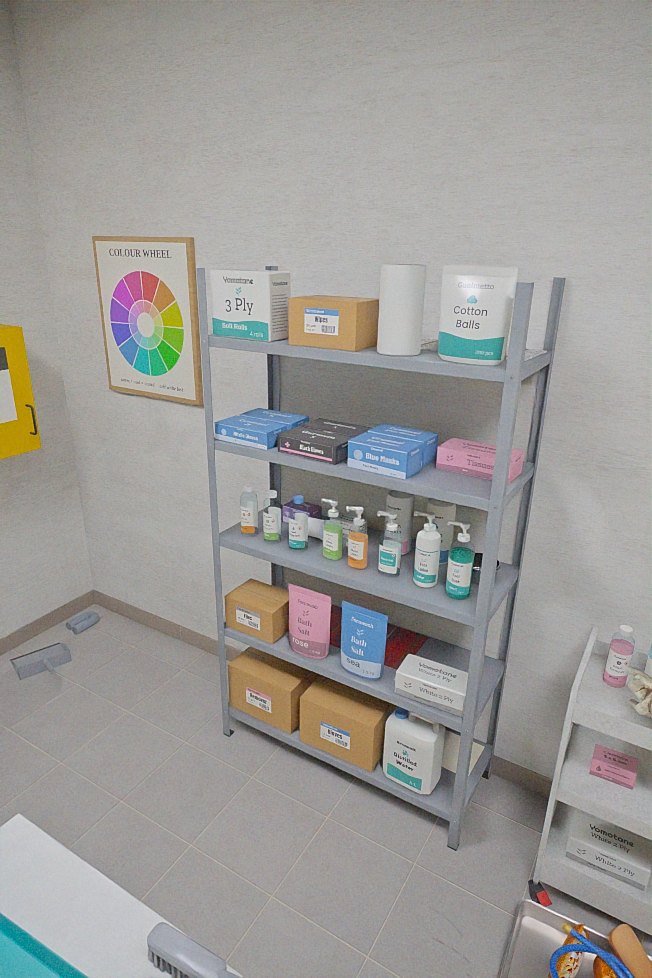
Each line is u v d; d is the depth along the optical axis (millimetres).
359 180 1922
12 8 2425
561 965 1687
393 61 1764
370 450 1772
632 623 1910
